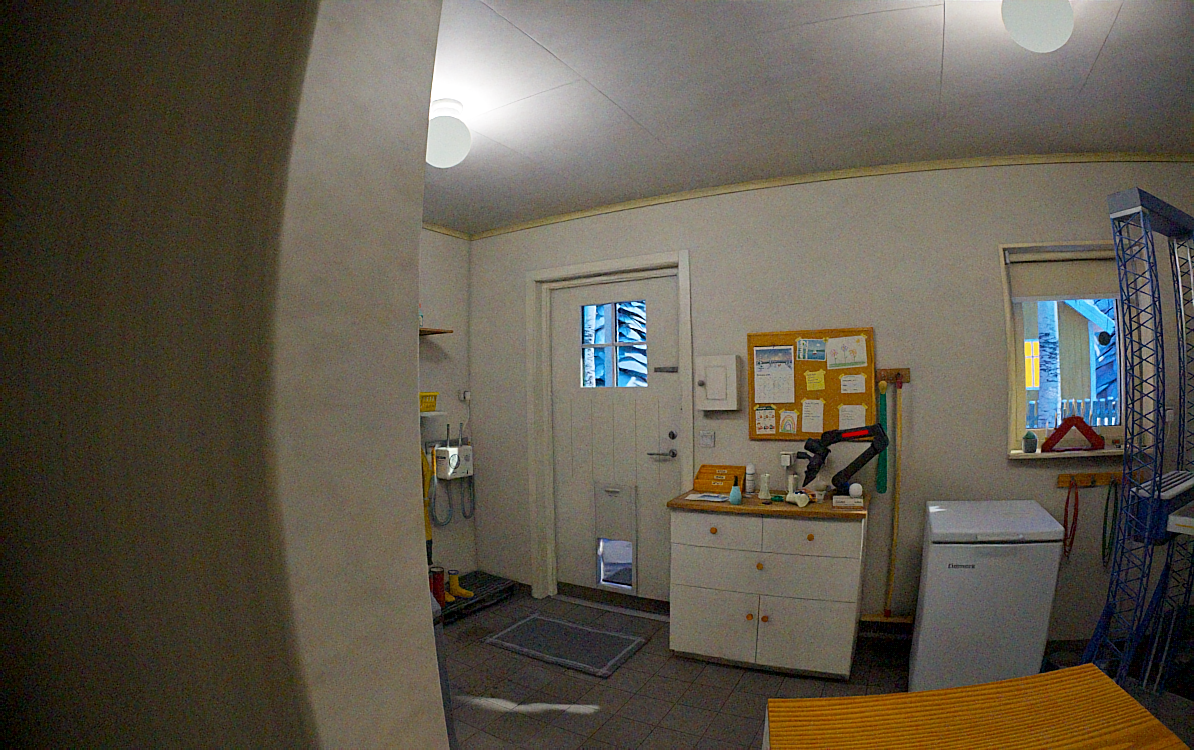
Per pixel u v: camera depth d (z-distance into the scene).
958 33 1.290
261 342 0.070
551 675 2.408
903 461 2.397
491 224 3.567
